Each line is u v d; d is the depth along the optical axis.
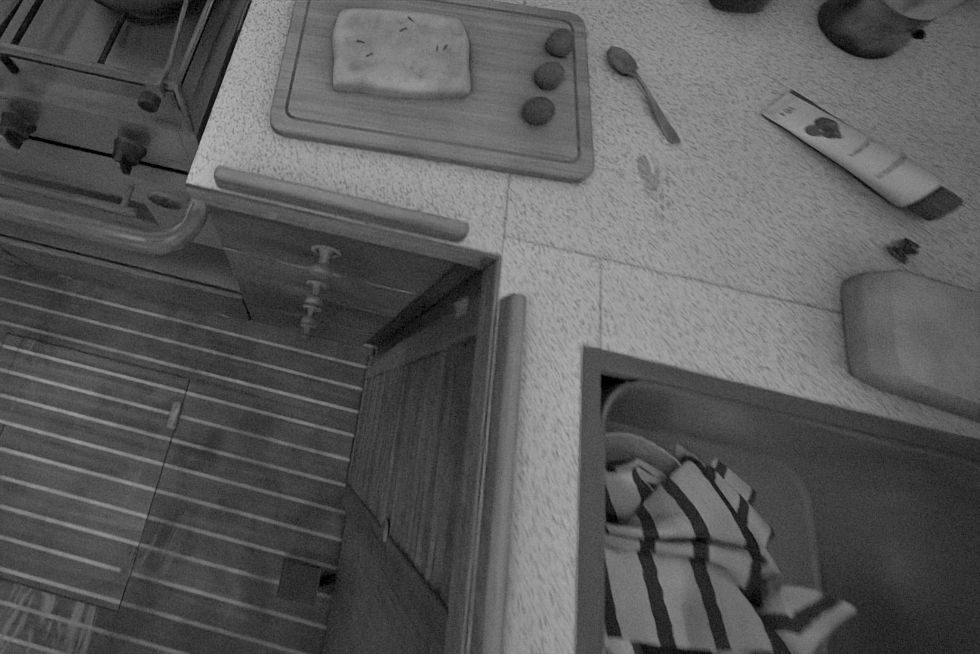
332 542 1.126
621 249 0.453
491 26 0.528
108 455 1.176
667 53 0.540
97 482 1.154
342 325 0.972
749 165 0.491
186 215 0.479
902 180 0.457
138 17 0.634
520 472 0.381
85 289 1.322
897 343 0.387
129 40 0.620
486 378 0.407
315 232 0.517
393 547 0.594
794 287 0.445
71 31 0.622
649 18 0.558
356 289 0.692
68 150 0.680
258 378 1.252
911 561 0.439
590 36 0.546
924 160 0.500
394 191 0.467
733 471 0.537
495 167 0.470
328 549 1.120
